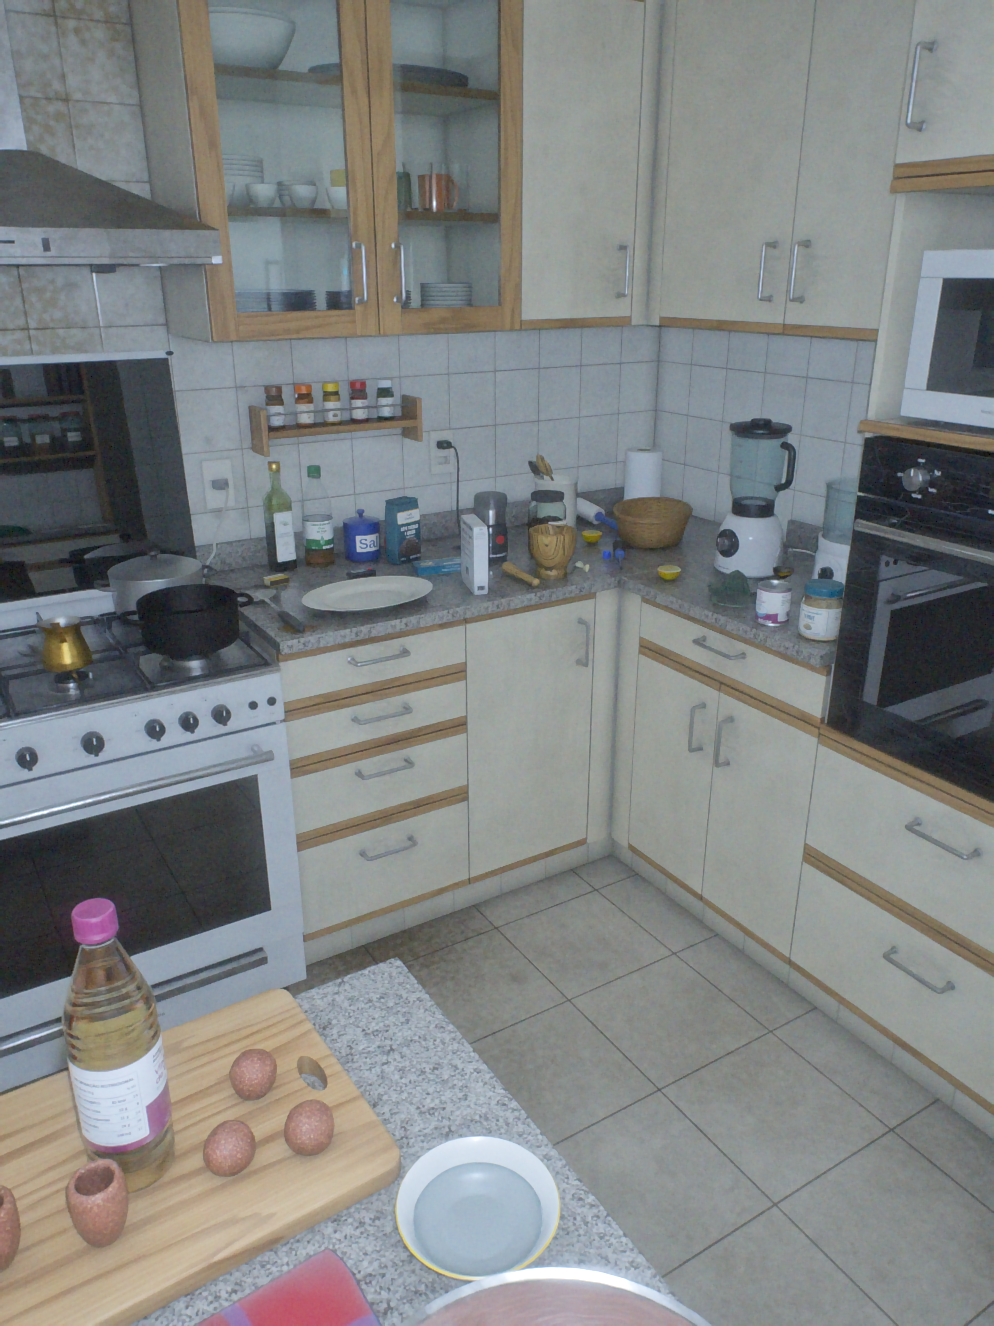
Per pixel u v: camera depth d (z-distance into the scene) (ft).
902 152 5.488
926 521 5.784
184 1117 2.925
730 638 7.414
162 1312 2.454
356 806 7.703
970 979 6.194
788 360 8.821
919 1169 6.356
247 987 7.417
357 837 7.802
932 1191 6.205
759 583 7.180
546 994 7.892
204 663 6.739
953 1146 6.522
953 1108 6.794
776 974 8.060
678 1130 6.648
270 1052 3.166
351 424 8.407
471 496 9.578
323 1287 2.452
